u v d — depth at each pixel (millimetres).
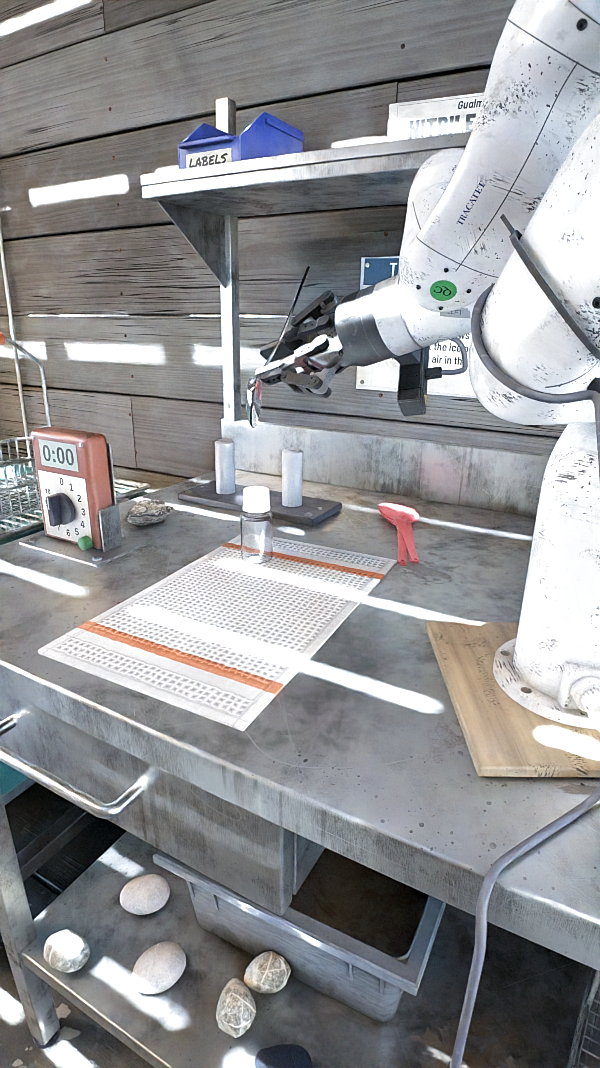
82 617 604
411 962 700
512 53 351
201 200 877
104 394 1453
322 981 802
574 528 409
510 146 365
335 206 916
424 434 1079
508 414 368
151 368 1351
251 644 554
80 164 1278
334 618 604
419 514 933
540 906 313
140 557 755
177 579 687
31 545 780
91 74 1195
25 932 864
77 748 556
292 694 486
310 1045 757
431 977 842
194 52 1072
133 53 1133
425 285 453
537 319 322
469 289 449
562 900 312
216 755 417
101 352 1413
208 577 694
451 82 885
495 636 559
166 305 1277
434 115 679
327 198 853
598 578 408
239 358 1111
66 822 1238
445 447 961
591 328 299
